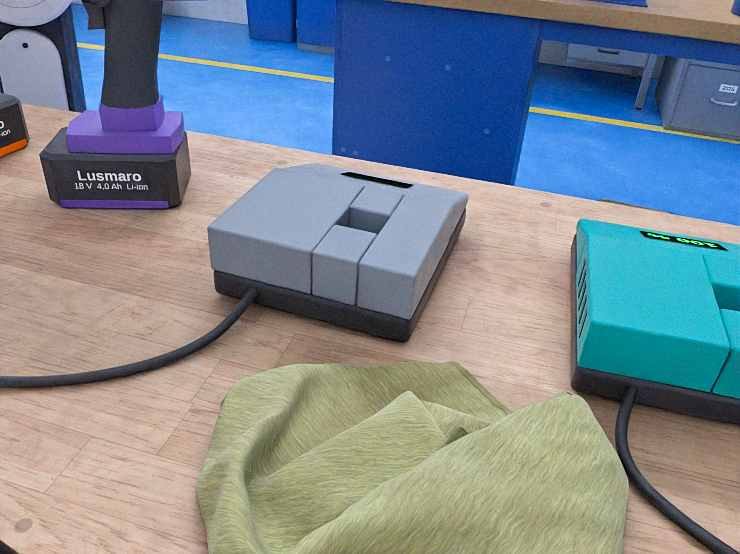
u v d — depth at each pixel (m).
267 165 0.675
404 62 1.639
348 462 0.338
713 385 0.384
